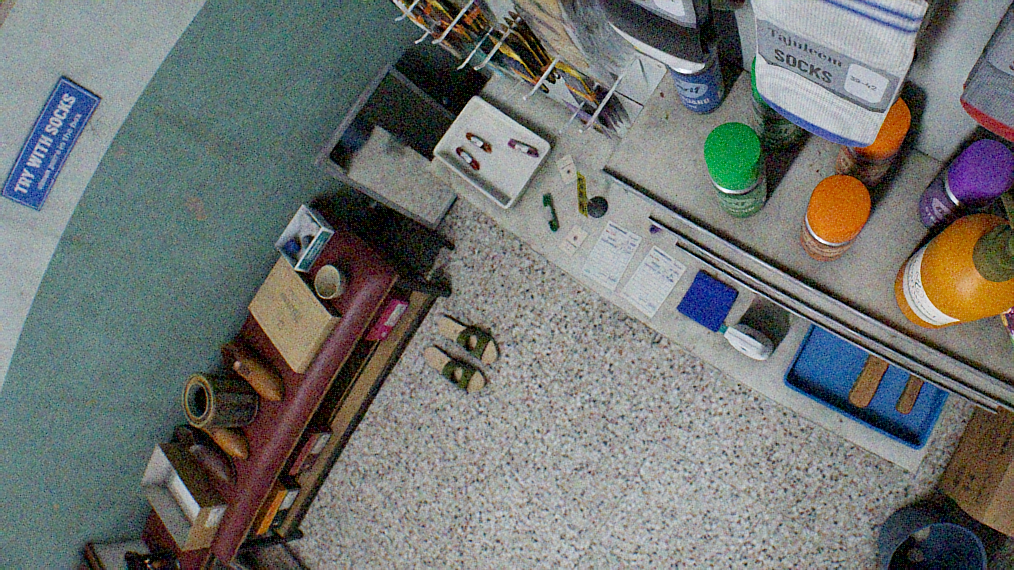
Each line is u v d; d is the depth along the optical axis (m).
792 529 1.396
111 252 1.027
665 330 1.254
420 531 1.488
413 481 1.573
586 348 1.734
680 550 1.405
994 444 1.205
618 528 1.456
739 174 0.446
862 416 1.099
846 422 1.103
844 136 0.362
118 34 0.930
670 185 0.608
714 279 1.282
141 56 1.001
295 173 1.558
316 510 1.530
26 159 0.767
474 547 1.455
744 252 0.557
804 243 0.526
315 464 1.514
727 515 1.441
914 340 0.492
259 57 1.314
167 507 1.107
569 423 1.627
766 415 1.568
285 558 1.435
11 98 0.713
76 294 0.936
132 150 1.037
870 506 1.393
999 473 1.086
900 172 0.577
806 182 0.588
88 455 0.969
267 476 1.247
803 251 0.556
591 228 1.391
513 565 1.420
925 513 1.253
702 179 0.606
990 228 0.375
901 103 0.450
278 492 1.363
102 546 0.966
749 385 1.173
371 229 1.966
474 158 1.520
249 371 1.299
